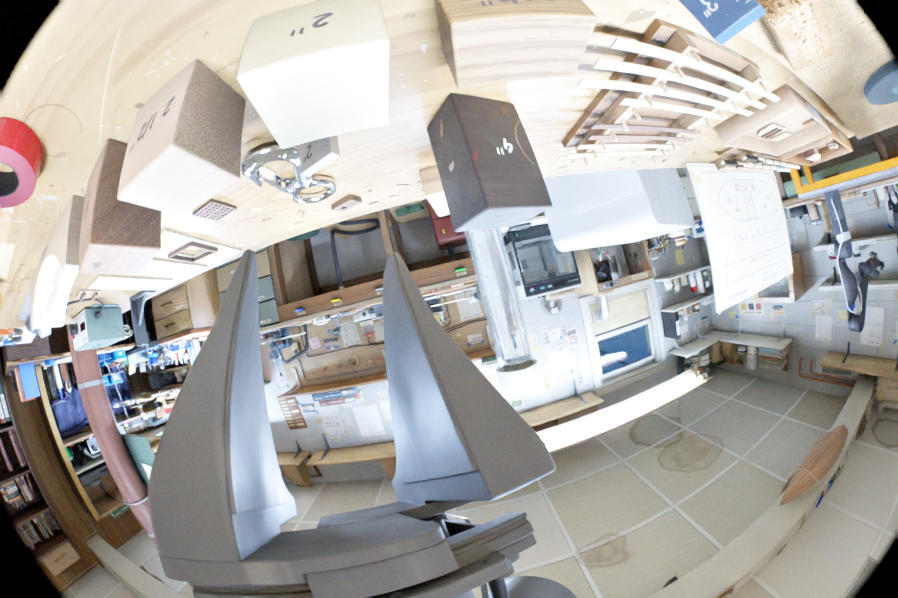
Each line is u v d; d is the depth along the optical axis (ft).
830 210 1.573
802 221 3.269
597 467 5.320
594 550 3.038
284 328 5.375
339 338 6.859
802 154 0.832
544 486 5.275
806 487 1.117
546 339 7.141
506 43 0.308
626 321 7.403
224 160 0.322
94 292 0.659
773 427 3.344
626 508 3.733
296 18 0.213
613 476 4.802
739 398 5.100
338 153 0.475
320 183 0.783
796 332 3.951
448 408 0.206
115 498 2.220
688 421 5.460
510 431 0.209
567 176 2.774
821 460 1.160
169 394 5.134
